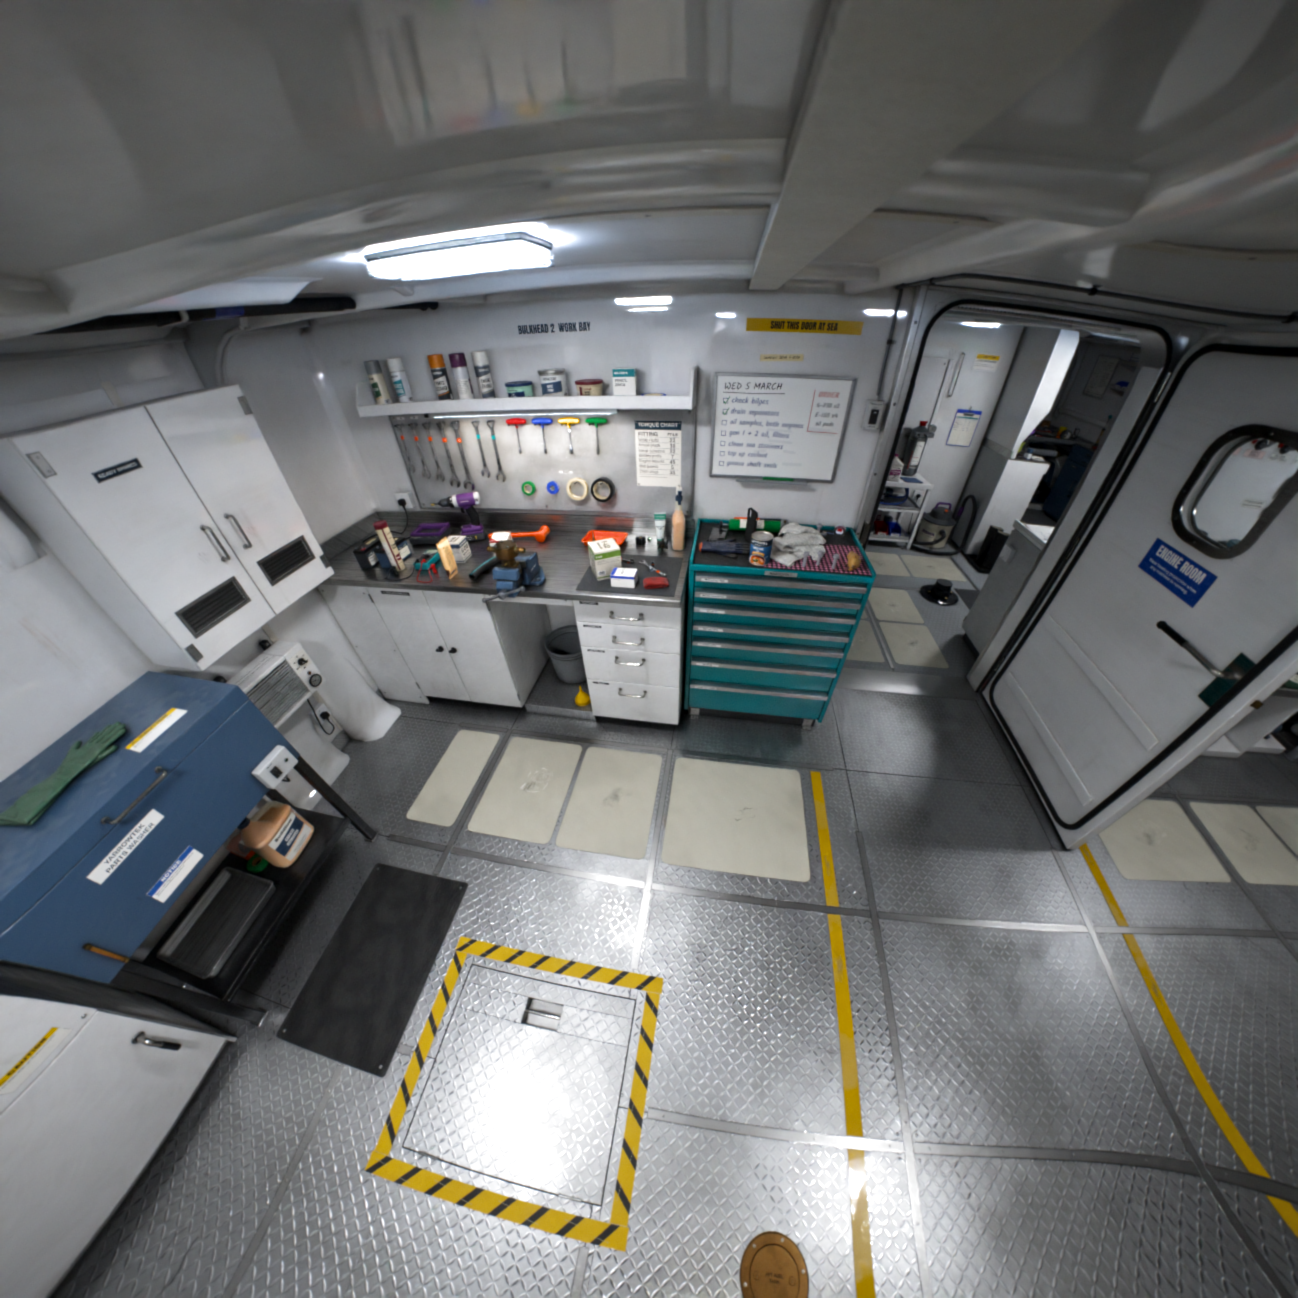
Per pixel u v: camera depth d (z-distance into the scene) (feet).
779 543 5.598
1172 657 4.211
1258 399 3.274
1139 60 0.572
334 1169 3.214
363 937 4.855
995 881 5.238
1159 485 4.423
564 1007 4.372
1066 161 0.910
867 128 0.672
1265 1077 3.355
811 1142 3.435
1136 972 4.214
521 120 0.880
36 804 2.668
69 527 3.000
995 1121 3.402
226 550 4.253
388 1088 3.744
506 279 3.689
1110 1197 2.893
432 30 0.546
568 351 5.352
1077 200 0.995
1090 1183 2.969
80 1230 2.646
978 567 11.745
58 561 3.325
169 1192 2.989
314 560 5.399
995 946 4.638
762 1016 4.276
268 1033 4.012
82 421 2.866
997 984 4.328
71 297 1.535
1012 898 5.050
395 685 7.785
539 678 8.187
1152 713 4.411
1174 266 1.784
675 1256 2.873
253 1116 3.446
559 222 1.872
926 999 4.290
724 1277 2.764
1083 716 5.461
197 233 1.299
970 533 12.265
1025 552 7.363
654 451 6.007
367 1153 3.331
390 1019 4.214
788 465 5.872
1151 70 0.590
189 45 0.527
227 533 4.241
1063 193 0.988
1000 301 4.213
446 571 5.811
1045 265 2.350
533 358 5.463
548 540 6.834
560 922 5.066
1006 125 0.796
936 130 0.647
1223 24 0.526
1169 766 4.122
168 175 0.868
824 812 6.154
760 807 6.250
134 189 0.907
